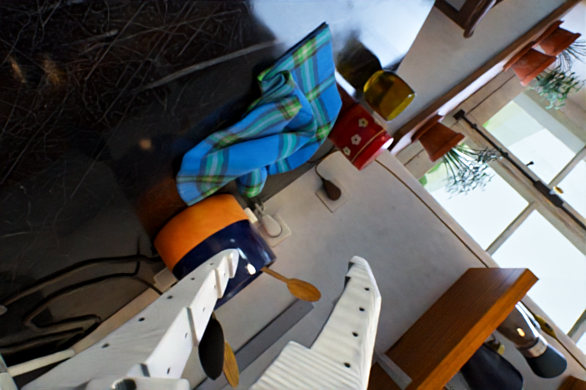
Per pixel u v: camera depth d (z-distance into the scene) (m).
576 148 1.359
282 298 0.695
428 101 0.837
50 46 0.162
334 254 0.733
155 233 0.459
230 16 0.225
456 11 0.879
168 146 0.304
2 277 0.295
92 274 0.427
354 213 0.770
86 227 0.322
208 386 0.619
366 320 0.079
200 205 0.463
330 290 0.704
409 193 0.792
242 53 0.266
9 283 0.311
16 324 0.395
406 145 1.038
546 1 1.029
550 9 1.016
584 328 0.922
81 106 0.203
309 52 0.331
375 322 0.080
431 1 0.449
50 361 0.533
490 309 0.518
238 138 0.377
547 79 0.997
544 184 1.060
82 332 0.598
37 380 0.056
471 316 0.539
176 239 0.442
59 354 0.564
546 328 0.616
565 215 1.038
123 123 0.239
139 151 0.280
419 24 0.491
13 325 0.392
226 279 0.111
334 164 0.816
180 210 0.452
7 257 0.276
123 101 0.222
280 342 0.663
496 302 0.523
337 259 0.729
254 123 0.352
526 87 1.261
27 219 0.254
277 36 0.279
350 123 0.605
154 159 0.305
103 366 0.062
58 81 0.179
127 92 0.218
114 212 0.335
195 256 0.433
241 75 0.290
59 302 0.429
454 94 0.815
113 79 0.202
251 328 0.672
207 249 0.435
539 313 0.697
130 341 0.070
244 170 0.368
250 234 0.481
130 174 0.299
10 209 0.233
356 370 0.063
